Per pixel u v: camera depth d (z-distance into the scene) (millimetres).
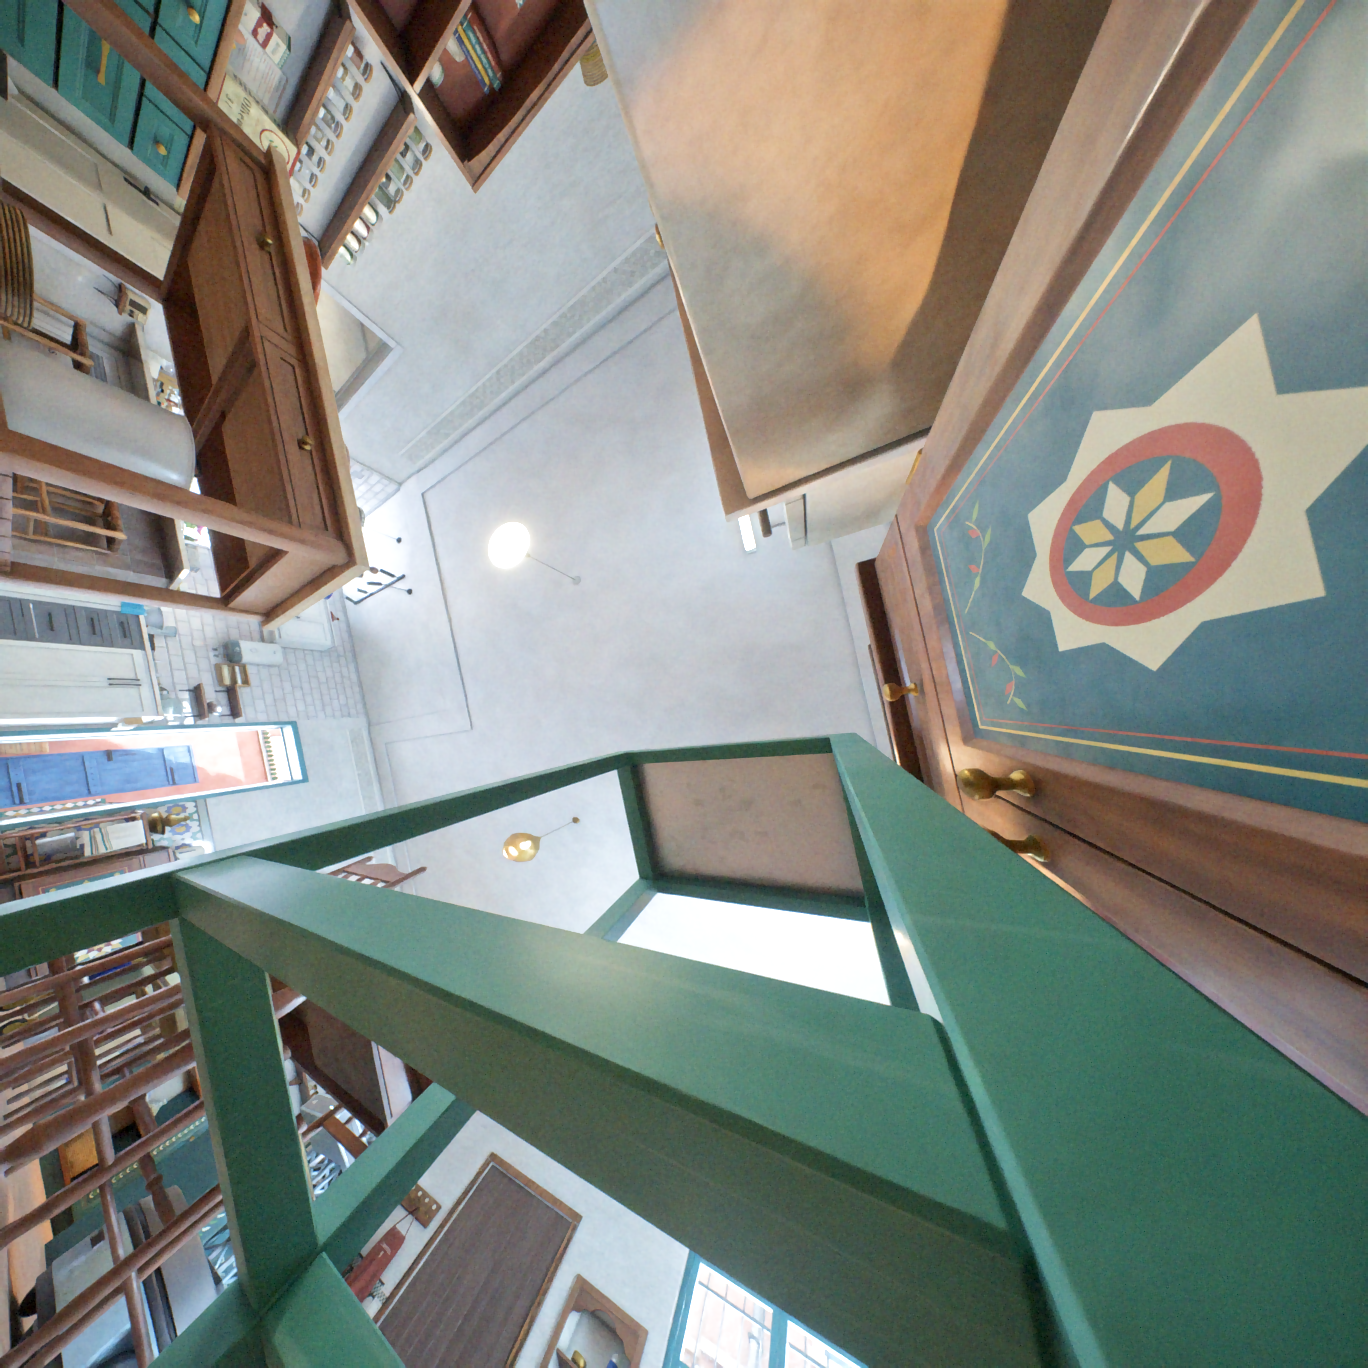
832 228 283
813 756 626
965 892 99
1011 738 280
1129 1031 56
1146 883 171
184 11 1365
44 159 2108
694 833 749
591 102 1864
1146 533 143
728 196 259
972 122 238
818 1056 59
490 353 3008
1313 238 88
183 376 1516
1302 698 108
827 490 688
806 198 265
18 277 913
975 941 79
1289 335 95
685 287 310
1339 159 82
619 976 84
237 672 4131
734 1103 54
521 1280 2596
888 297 338
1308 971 115
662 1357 2217
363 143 1904
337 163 1957
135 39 983
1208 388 114
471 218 2223
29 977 2651
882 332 369
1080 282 147
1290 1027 124
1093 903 214
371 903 143
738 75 210
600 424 3023
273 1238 234
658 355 2732
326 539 1152
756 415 454
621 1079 61
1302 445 97
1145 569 147
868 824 160
